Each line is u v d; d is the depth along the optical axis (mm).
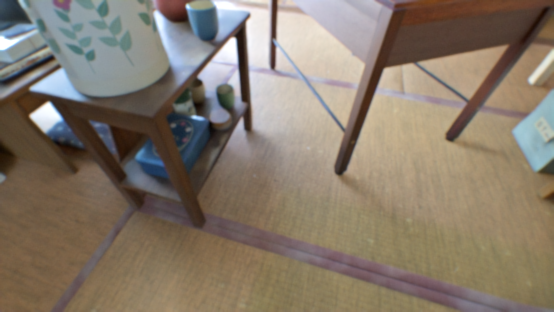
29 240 726
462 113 932
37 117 1090
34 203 807
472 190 866
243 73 847
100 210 794
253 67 1388
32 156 881
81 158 924
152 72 462
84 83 428
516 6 596
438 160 956
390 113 1140
